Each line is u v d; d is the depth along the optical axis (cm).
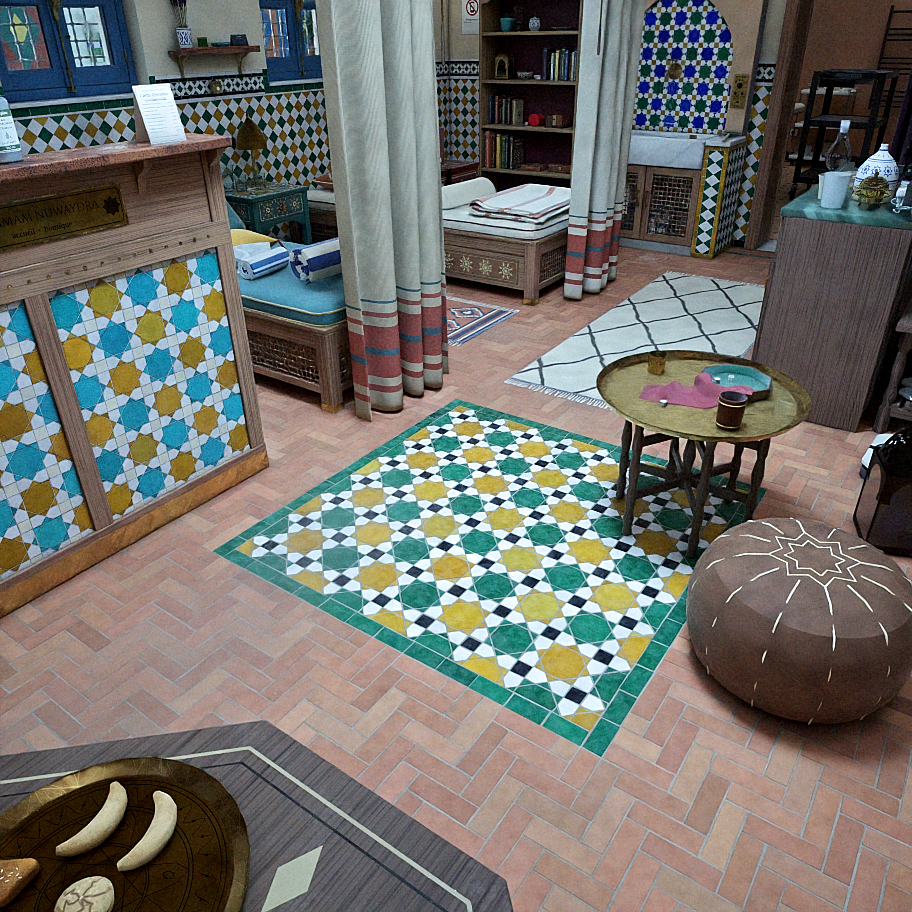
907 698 170.6
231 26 431.2
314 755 75.3
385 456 273.6
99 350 202.7
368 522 236.8
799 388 213.8
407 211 276.3
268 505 246.0
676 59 485.4
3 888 61.5
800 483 252.5
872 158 267.0
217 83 431.0
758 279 459.4
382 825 68.5
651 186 504.1
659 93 506.7
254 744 76.6
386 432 289.8
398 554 221.7
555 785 152.7
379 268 272.9
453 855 65.8
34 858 65.6
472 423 295.3
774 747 159.9
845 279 262.9
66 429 200.3
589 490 250.9
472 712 169.7
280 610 200.9
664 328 384.0
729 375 220.3
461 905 62.0
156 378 220.3
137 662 184.7
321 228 531.2
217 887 63.2
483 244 424.0
